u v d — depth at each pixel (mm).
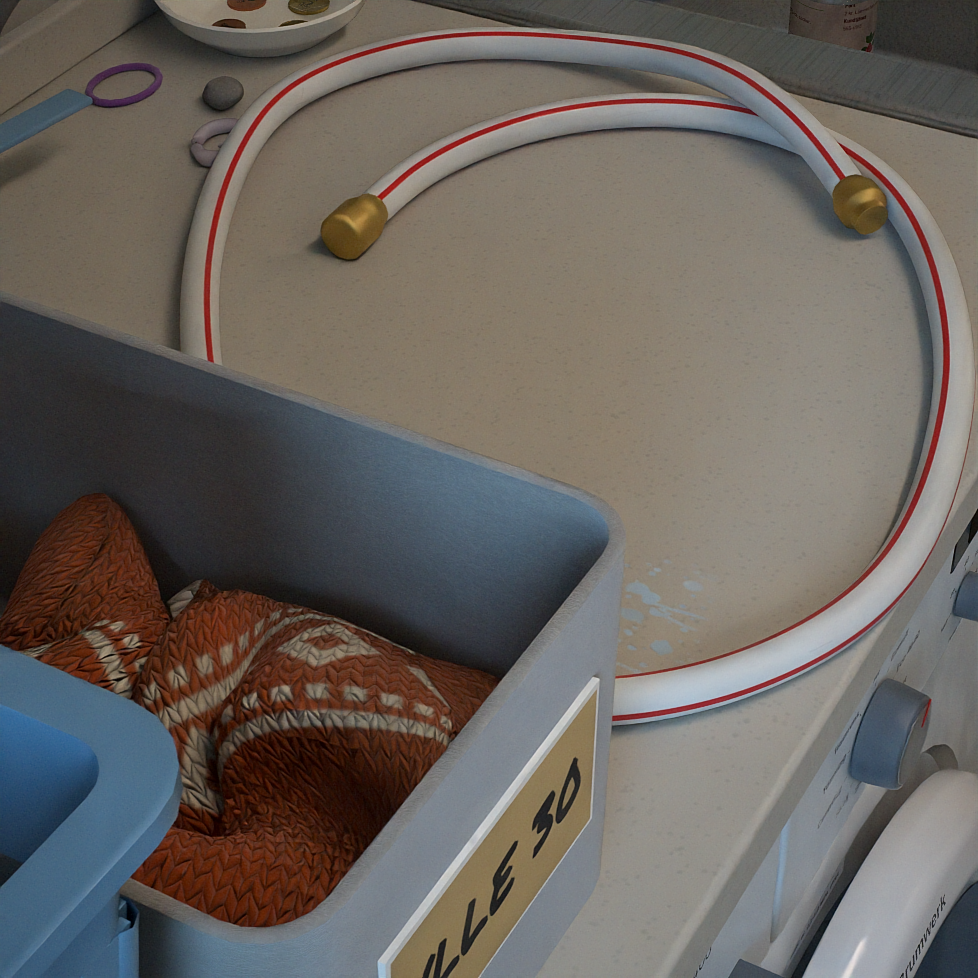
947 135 1073
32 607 689
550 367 922
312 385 915
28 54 1109
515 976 640
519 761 577
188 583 736
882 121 1085
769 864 834
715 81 1068
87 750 417
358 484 662
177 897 587
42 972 382
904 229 981
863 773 906
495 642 670
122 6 1166
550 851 621
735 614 795
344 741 622
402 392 909
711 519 839
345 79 1112
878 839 1014
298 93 1084
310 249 1000
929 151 1060
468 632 674
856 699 788
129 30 1181
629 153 1064
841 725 779
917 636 953
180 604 713
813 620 766
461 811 549
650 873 698
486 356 929
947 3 1658
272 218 1022
